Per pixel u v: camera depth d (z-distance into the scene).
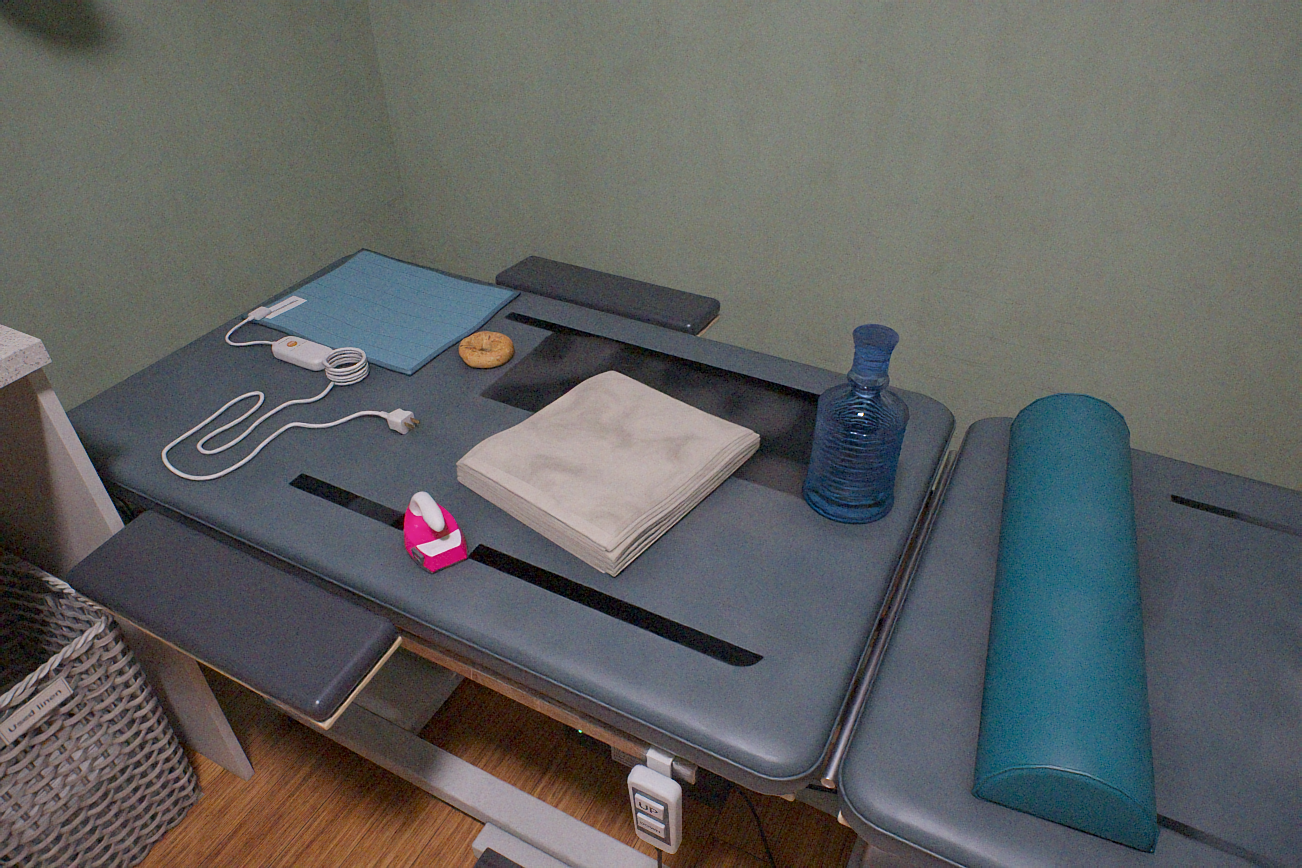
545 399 1.296
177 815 1.409
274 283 1.828
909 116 1.449
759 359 1.380
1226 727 0.843
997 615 0.923
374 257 1.670
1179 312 1.420
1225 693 0.873
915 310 1.638
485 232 2.043
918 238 1.558
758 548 1.043
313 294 1.553
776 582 0.999
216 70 1.577
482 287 1.568
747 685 0.888
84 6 1.350
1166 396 1.505
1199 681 0.885
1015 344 1.582
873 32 1.403
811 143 1.554
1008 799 0.768
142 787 1.325
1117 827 0.736
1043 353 1.567
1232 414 1.470
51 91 1.342
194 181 1.599
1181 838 0.756
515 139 1.854
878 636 1.014
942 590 0.988
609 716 0.906
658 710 0.872
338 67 1.820
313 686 0.908
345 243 1.976
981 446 1.199
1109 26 1.251
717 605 0.973
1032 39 1.305
